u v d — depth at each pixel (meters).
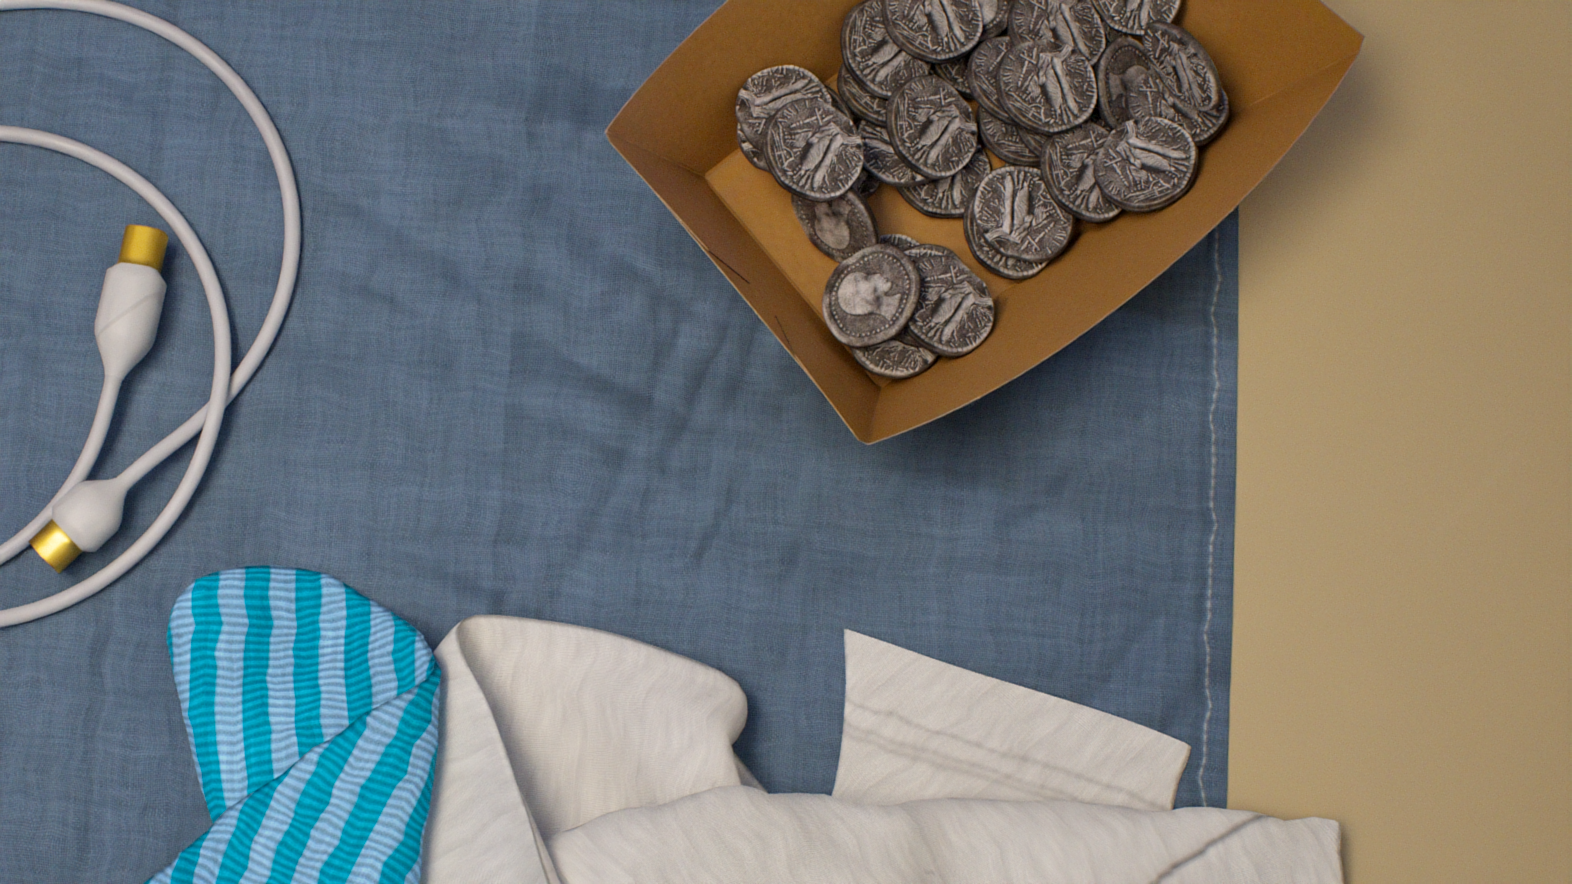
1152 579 0.704
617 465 0.709
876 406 0.696
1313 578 0.705
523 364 0.714
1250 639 0.702
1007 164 0.722
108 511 0.693
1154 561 0.705
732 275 0.680
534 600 0.702
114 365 0.703
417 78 0.730
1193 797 0.692
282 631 0.692
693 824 0.657
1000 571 0.704
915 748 0.692
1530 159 0.729
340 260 0.720
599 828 0.664
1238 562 0.706
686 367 0.714
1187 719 0.696
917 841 0.670
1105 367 0.715
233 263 0.720
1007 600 0.702
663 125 0.700
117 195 0.723
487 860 0.671
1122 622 0.701
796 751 0.694
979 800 0.682
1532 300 0.721
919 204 0.719
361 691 0.684
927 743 0.692
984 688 0.695
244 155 0.726
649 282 0.719
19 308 0.717
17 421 0.711
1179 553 0.705
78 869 0.687
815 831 0.663
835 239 0.712
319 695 0.684
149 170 0.725
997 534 0.706
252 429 0.711
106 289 0.705
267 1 0.735
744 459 0.710
